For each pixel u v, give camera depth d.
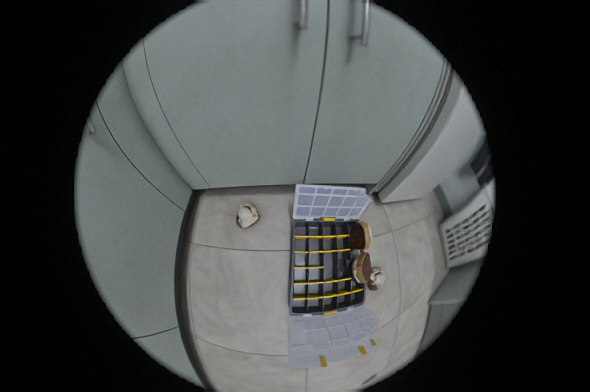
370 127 0.212
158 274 0.156
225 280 0.316
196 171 0.319
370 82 0.120
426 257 0.277
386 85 0.112
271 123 0.220
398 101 0.131
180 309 0.195
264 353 0.149
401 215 0.438
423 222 0.396
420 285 0.202
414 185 0.313
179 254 0.327
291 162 0.322
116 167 0.068
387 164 0.317
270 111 0.197
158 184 0.222
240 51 0.086
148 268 0.129
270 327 0.227
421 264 0.268
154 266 0.153
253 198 0.497
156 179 0.213
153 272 0.140
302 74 0.133
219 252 0.371
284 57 0.105
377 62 0.077
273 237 0.411
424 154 0.184
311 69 0.123
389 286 0.265
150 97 0.083
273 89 0.158
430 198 0.491
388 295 0.242
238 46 0.077
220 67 0.104
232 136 0.237
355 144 0.263
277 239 0.408
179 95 0.120
